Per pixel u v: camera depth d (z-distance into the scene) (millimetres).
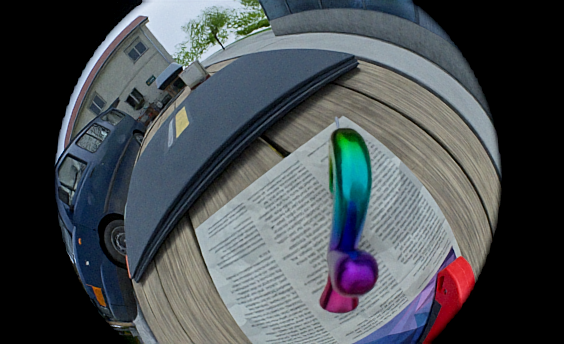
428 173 55
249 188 98
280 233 78
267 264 72
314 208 77
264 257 74
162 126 250
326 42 221
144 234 102
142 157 237
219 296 70
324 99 112
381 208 63
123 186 1104
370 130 84
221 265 80
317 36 281
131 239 118
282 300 59
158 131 250
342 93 109
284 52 172
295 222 77
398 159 68
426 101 70
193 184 105
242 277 72
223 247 85
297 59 137
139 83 3213
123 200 1011
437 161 53
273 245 76
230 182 107
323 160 88
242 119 106
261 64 168
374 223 61
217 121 121
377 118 86
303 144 98
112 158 1006
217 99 153
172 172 117
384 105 88
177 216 100
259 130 104
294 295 59
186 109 201
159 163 148
